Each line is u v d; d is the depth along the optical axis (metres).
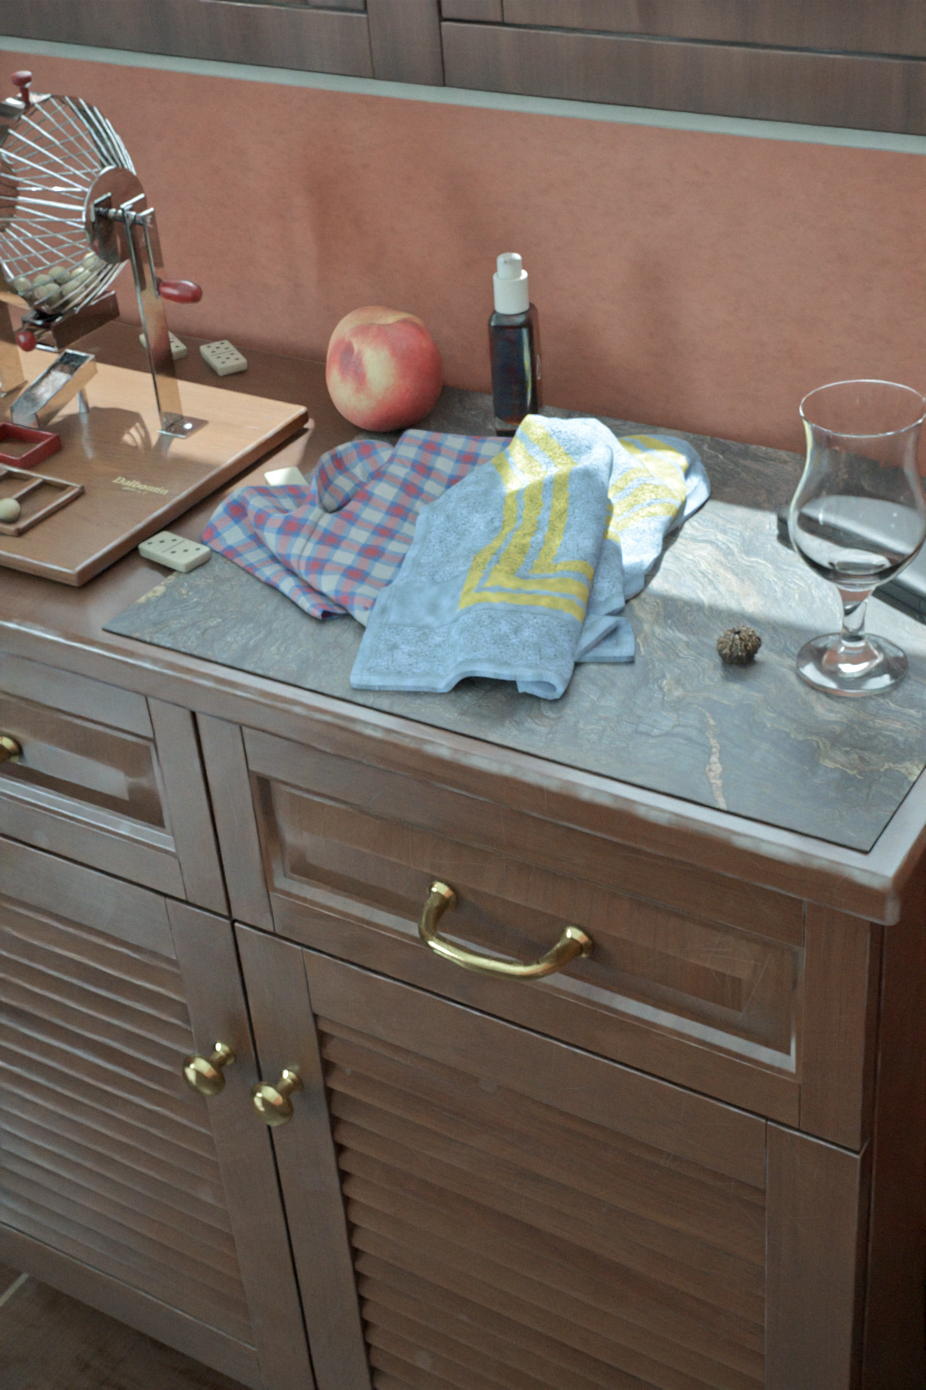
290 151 1.423
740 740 1.022
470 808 1.067
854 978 0.978
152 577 1.220
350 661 1.116
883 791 0.976
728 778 0.995
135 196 1.303
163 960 1.318
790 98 1.229
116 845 1.271
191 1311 1.557
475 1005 1.155
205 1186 1.450
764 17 1.212
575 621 1.095
